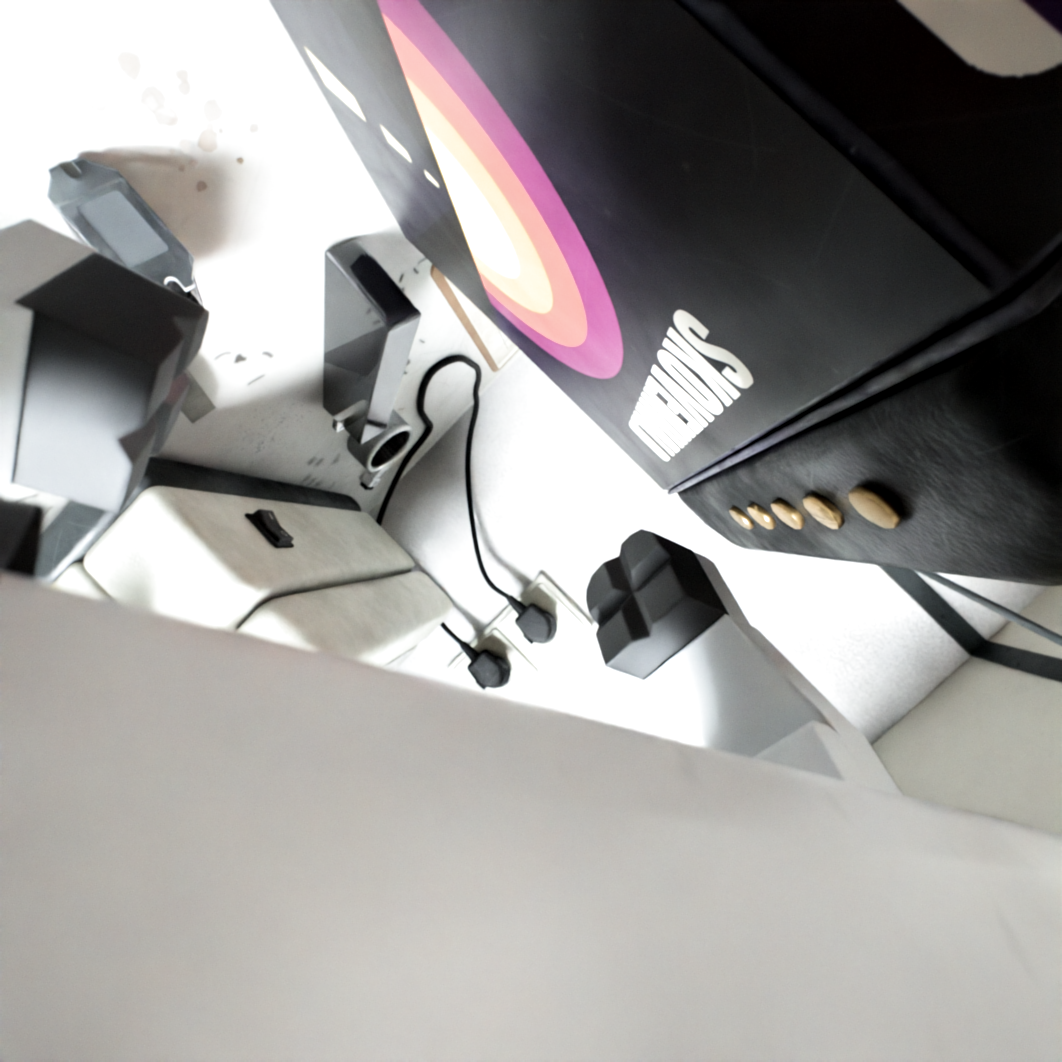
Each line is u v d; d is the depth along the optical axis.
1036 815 0.387
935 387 0.073
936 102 0.056
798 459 0.124
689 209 0.085
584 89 0.083
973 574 0.104
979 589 0.558
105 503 0.052
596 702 0.595
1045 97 0.055
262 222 0.222
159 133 0.170
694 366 0.131
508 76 0.096
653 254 0.105
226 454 0.322
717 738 0.080
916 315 0.067
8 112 0.141
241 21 0.164
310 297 0.275
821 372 0.092
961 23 0.055
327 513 0.395
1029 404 0.066
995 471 0.074
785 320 0.089
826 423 0.107
